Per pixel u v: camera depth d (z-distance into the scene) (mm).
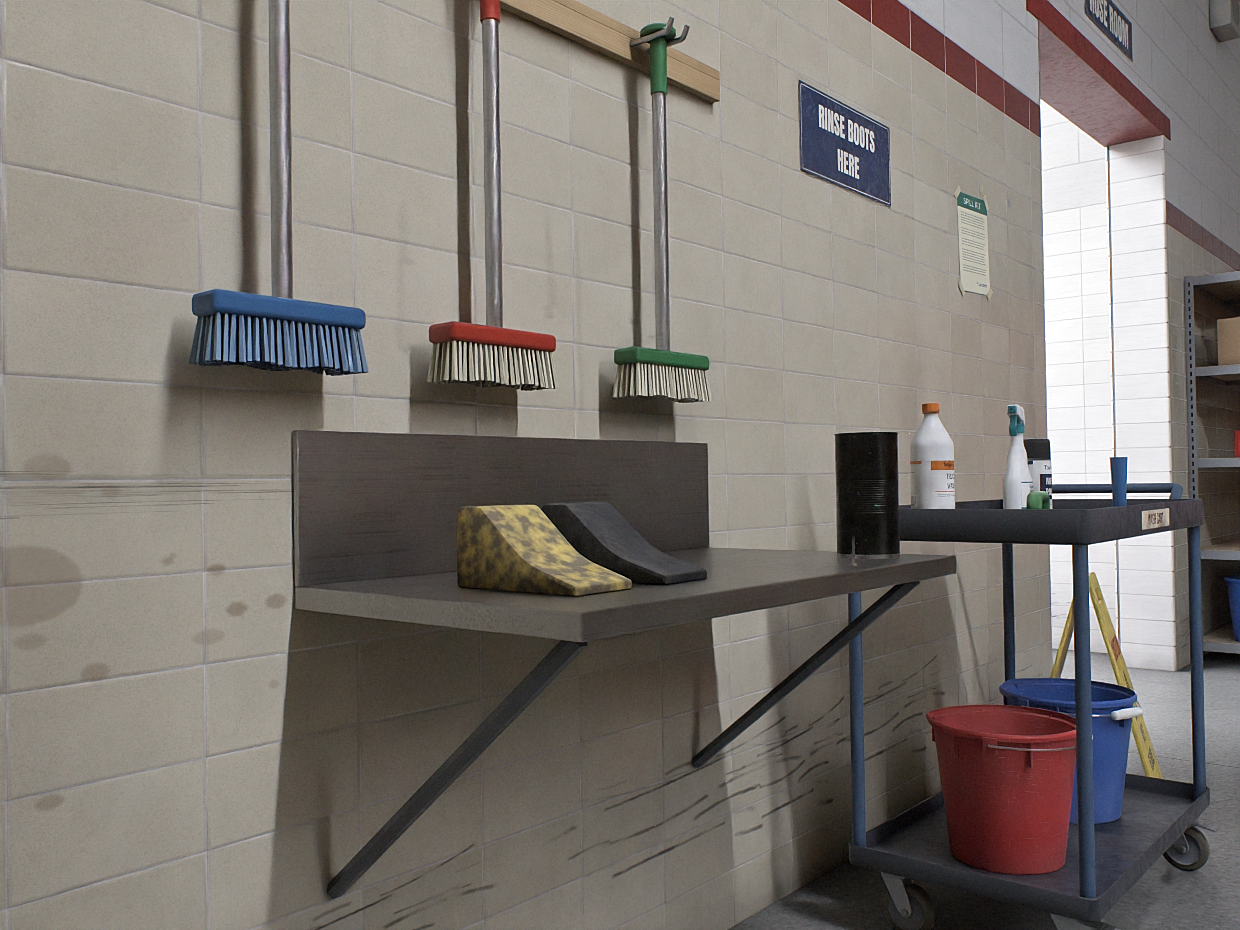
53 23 1157
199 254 1280
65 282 1161
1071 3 3815
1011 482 2333
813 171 2389
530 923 1674
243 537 1315
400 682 1492
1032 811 1953
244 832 1307
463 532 1303
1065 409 5378
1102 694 2421
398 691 1490
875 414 2598
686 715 1994
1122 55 4296
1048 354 5433
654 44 1856
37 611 1132
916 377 2776
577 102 1798
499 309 1550
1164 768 3175
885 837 2170
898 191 2720
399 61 1514
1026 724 2171
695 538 2006
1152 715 3877
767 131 2251
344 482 1414
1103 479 5260
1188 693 4256
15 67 1127
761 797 2179
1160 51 4756
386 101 1495
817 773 2352
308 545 1370
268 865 1331
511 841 1647
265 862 1328
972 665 3013
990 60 3217
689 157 2038
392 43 1505
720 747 1955
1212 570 5307
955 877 1909
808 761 2323
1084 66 3951
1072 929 1826
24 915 1116
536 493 1687
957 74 3022
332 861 1402
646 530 1895
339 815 1412
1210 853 2458
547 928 1702
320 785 1390
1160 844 2056
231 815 1294
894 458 1695
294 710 1363
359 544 1430
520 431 1680
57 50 1160
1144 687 4390
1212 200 5492
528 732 1680
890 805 2613
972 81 3105
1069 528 1781
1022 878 1951
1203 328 5272
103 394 1190
